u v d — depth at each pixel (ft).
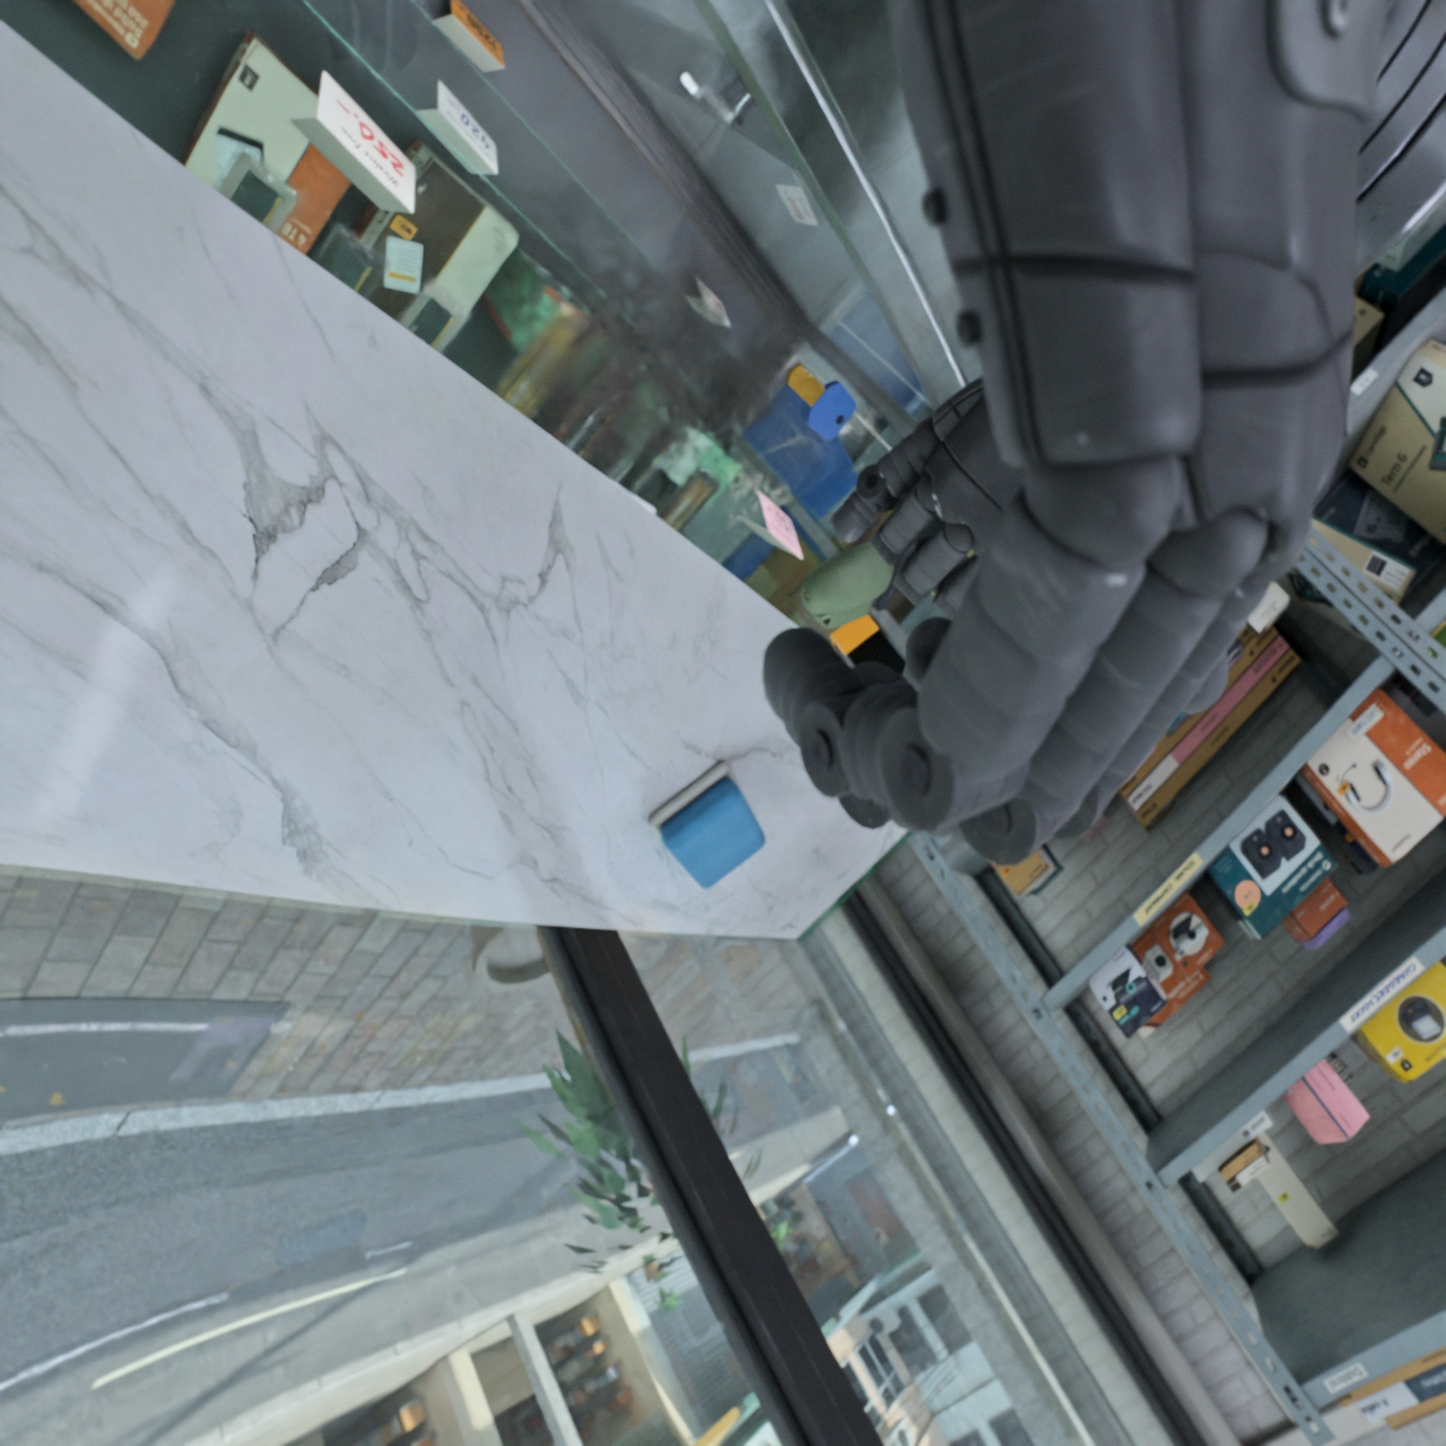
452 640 1.181
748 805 1.923
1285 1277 4.297
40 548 0.735
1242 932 5.145
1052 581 0.199
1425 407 4.175
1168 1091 5.189
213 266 0.669
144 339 0.674
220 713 1.016
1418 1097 4.356
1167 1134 4.599
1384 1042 3.632
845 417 1.303
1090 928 5.743
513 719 1.377
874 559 1.532
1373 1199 4.306
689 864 1.910
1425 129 0.590
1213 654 0.274
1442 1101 4.290
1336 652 5.121
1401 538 4.678
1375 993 3.556
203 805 1.099
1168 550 0.219
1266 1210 4.668
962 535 0.974
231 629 0.945
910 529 1.033
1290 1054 3.817
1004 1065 5.866
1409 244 4.334
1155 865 5.576
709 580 1.415
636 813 1.815
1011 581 0.210
